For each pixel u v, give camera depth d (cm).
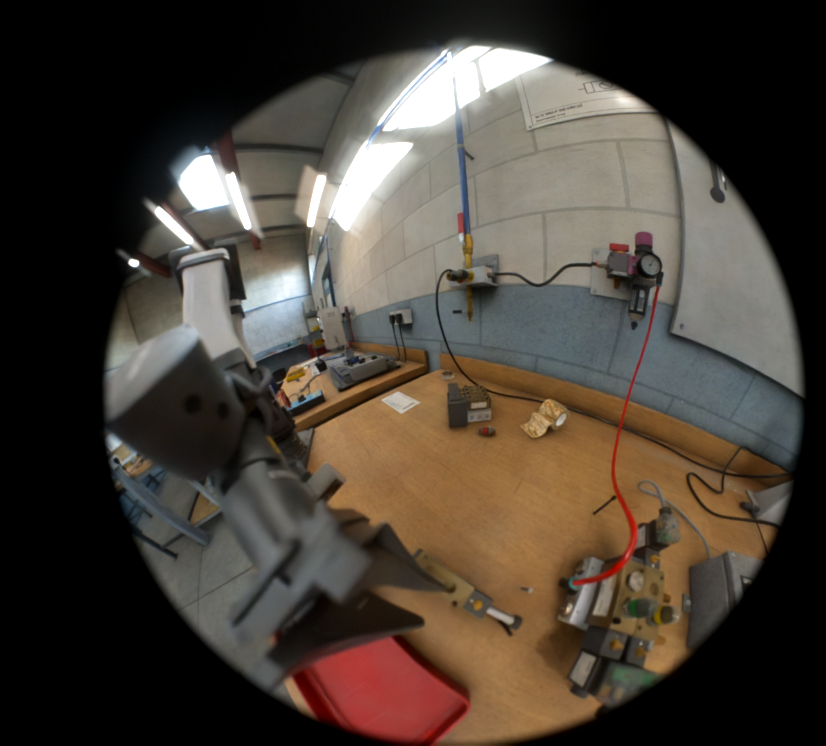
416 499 21.1
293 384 70.9
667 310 14.5
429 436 33.3
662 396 20.8
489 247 34.8
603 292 23.1
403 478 24.4
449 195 30.6
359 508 19.1
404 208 42.0
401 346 87.1
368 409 43.6
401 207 42.4
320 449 29.3
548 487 20.9
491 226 30.8
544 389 42.4
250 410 6.5
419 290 59.7
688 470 12.7
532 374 43.2
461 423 34.9
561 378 39.4
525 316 38.9
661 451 19.5
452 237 39.3
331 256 115.4
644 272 11.3
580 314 29.2
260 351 240.5
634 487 16.0
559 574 10.1
